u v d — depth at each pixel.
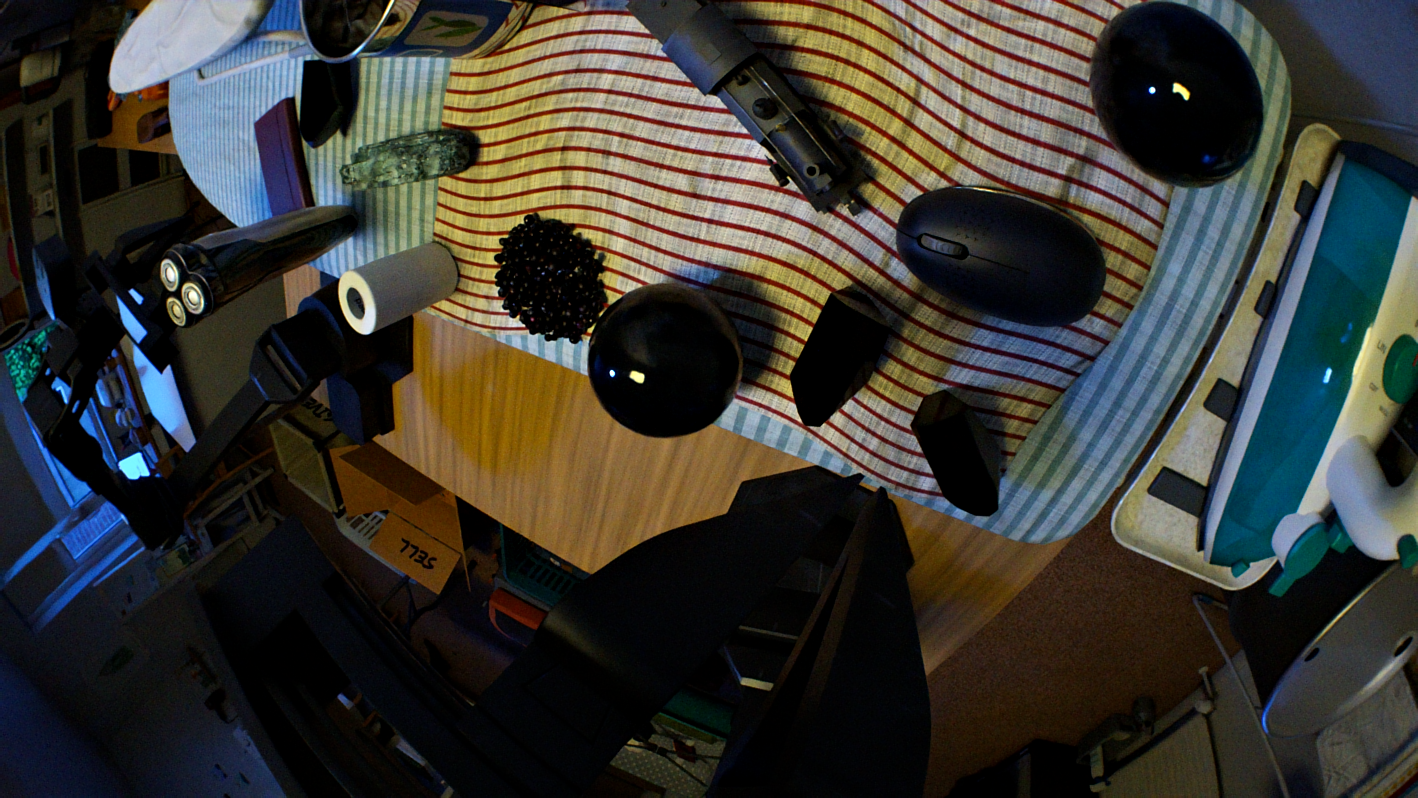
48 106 0.795
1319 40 0.157
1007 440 0.277
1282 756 0.697
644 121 0.261
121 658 1.930
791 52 0.221
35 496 1.297
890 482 0.316
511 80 0.271
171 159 1.719
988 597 0.531
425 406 0.696
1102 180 0.196
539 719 0.063
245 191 0.403
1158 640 1.239
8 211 0.737
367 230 0.366
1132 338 0.224
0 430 1.019
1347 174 0.116
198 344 0.805
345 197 0.358
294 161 0.346
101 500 1.864
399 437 0.758
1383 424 0.121
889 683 0.073
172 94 0.384
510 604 1.808
